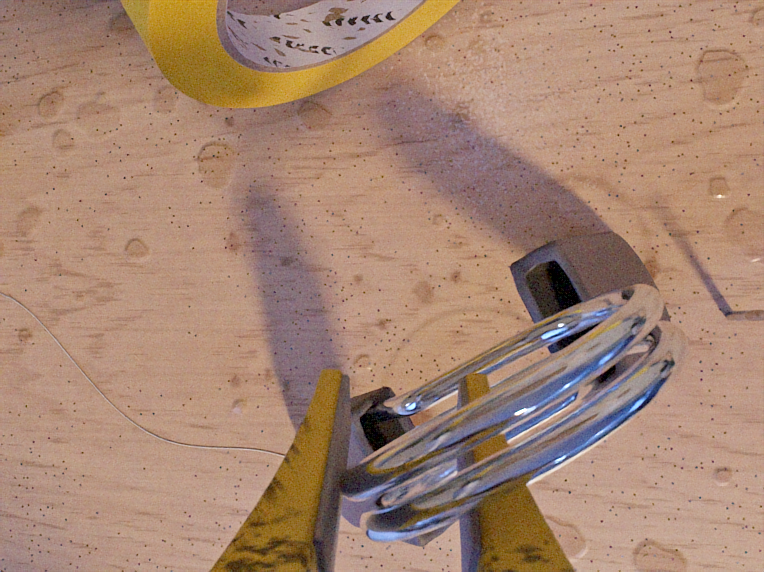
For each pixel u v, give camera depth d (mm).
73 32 242
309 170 228
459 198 221
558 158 218
